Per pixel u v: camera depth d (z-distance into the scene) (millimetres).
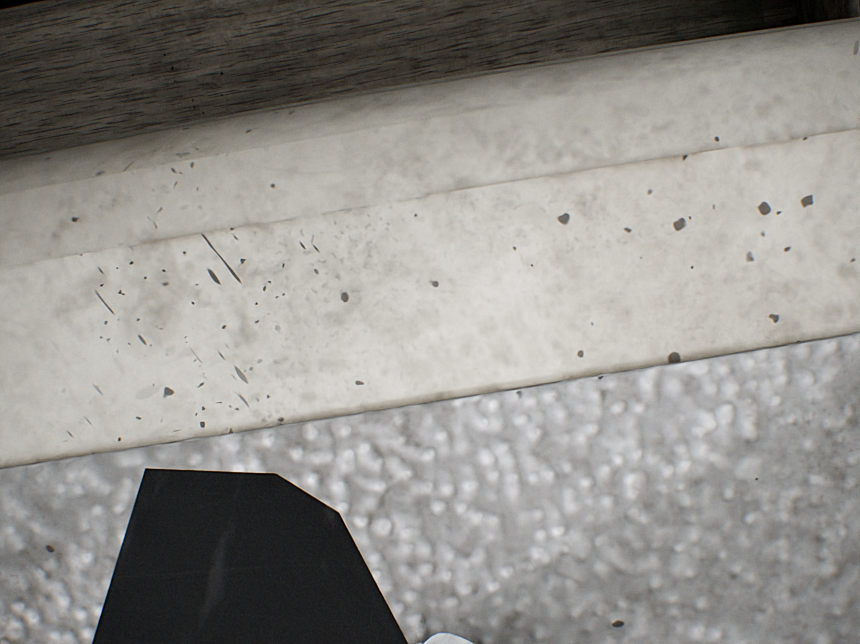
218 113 842
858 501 272
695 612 277
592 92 262
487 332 266
